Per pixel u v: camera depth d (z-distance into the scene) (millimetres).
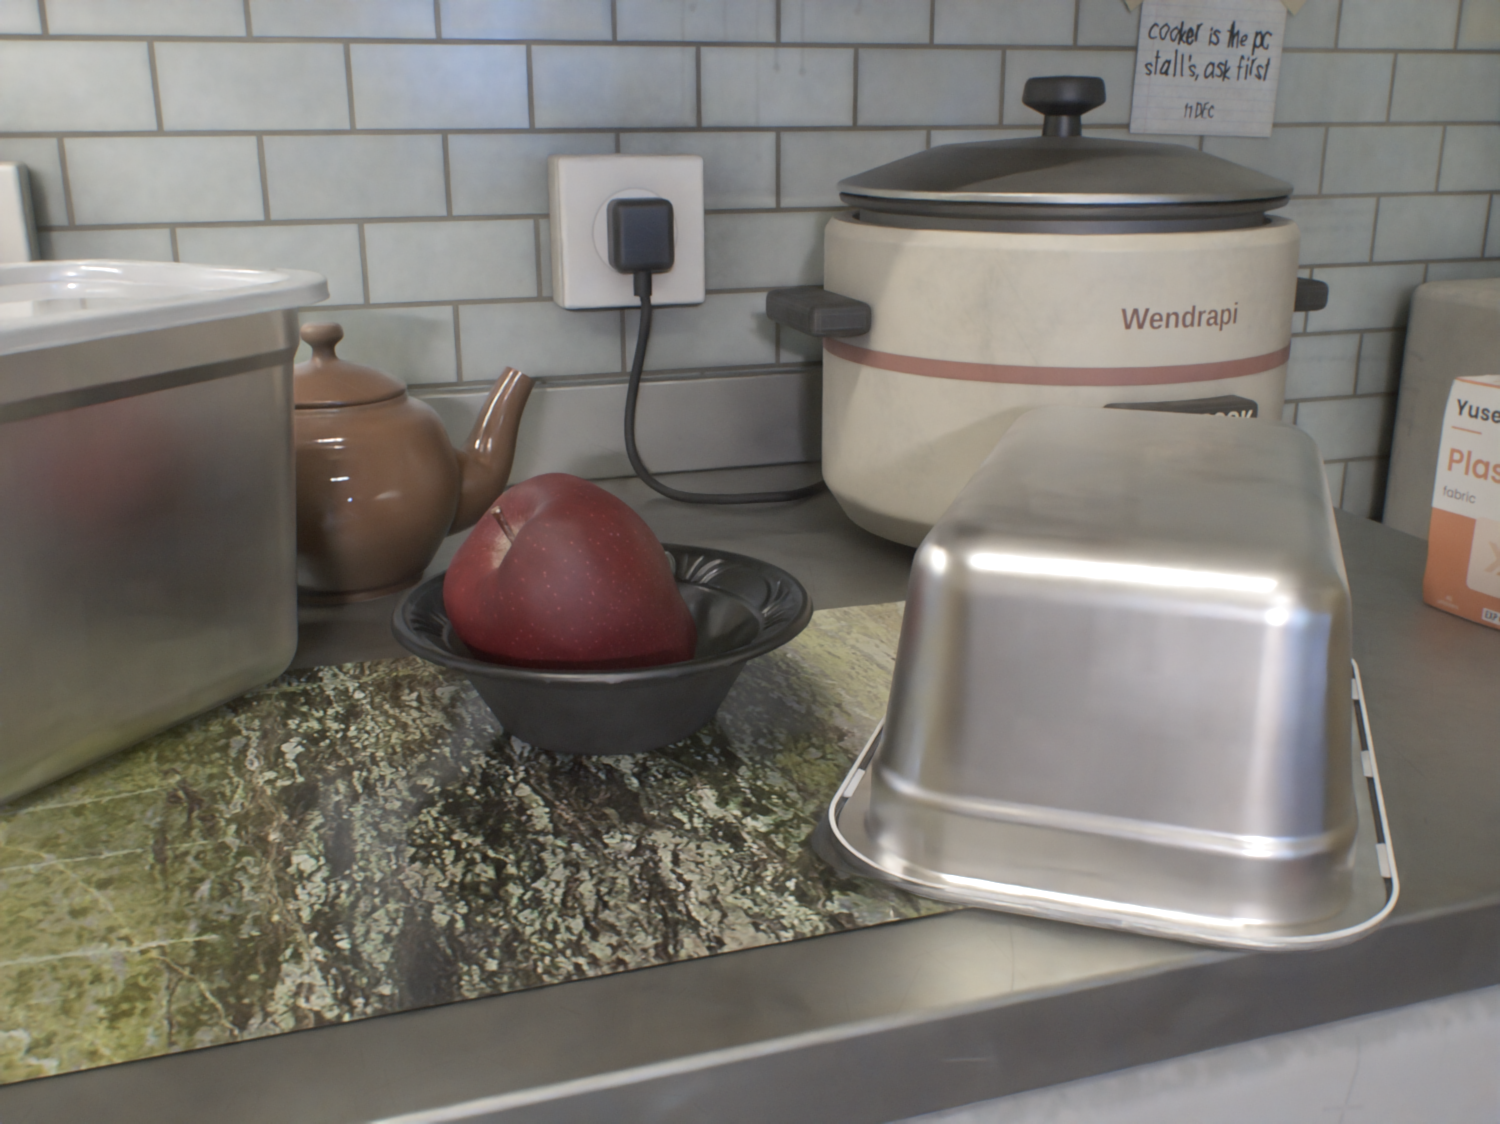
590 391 891
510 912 419
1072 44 940
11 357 436
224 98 796
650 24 855
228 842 459
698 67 871
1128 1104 435
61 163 780
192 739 534
